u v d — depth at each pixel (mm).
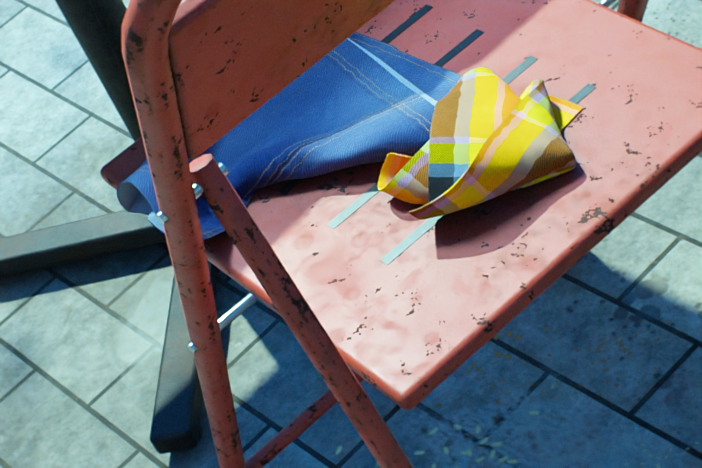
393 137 1180
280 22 876
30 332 1905
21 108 2225
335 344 1099
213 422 1295
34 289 1956
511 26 1269
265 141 1252
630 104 1167
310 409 1491
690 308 1619
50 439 1776
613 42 1219
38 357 1872
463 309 1083
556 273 1089
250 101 918
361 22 950
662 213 1718
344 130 1212
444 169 1151
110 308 1890
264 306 1812
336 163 1193
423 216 1127
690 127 1133
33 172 2117
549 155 1126
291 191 1217
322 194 1204
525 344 1654
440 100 1202
